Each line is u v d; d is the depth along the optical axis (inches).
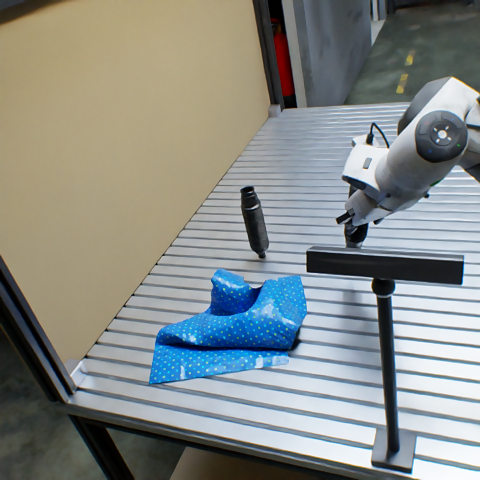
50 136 38.63
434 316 39.27
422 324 39.02
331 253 23.54
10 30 34.88
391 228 49.69
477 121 28.65
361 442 32.04
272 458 33.42
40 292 38.52
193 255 52.36
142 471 65.29
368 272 23.01
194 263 51.15
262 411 35.34
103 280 45.07
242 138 70.13
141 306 47.33
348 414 33.83
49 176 38.74
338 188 57.40
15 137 35.71
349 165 32.66
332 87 138.29
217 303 43.62
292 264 48.40
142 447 68.20
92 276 43.73
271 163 65.66
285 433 33.60
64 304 40.87
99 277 44.56
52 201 39.15
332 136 68.58
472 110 28.72
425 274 22.03
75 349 42.28
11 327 35.48
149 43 49.48
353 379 36.01
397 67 166.32
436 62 163.04
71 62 40.21
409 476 29.73
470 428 31.37
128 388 39.46
